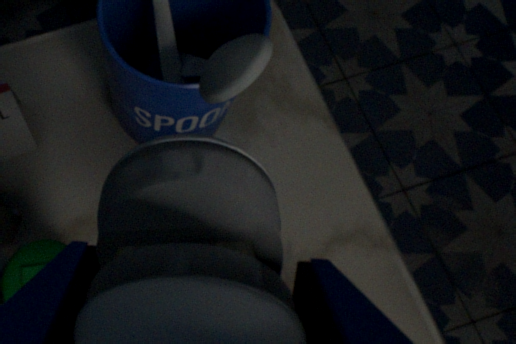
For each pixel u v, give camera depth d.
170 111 0.233
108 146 0.301
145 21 0.281
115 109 0.289
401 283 0.270
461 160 1.056
